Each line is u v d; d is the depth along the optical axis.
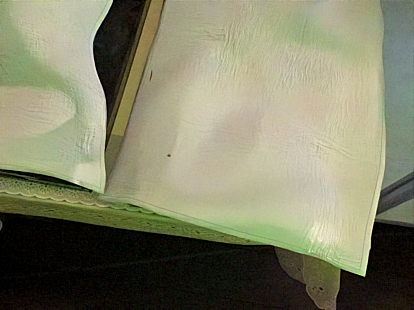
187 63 0.652
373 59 0.696
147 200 0.570
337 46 0.682
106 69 0.704
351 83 0.672
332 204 0.571
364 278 1.265
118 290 1.273
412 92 1.247
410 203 1.118
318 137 0.612
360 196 0.608
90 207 0.621
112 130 0.667
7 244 1.339
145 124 0.628
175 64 0.660
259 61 0.661
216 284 1.270
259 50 0.665
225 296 1.256
